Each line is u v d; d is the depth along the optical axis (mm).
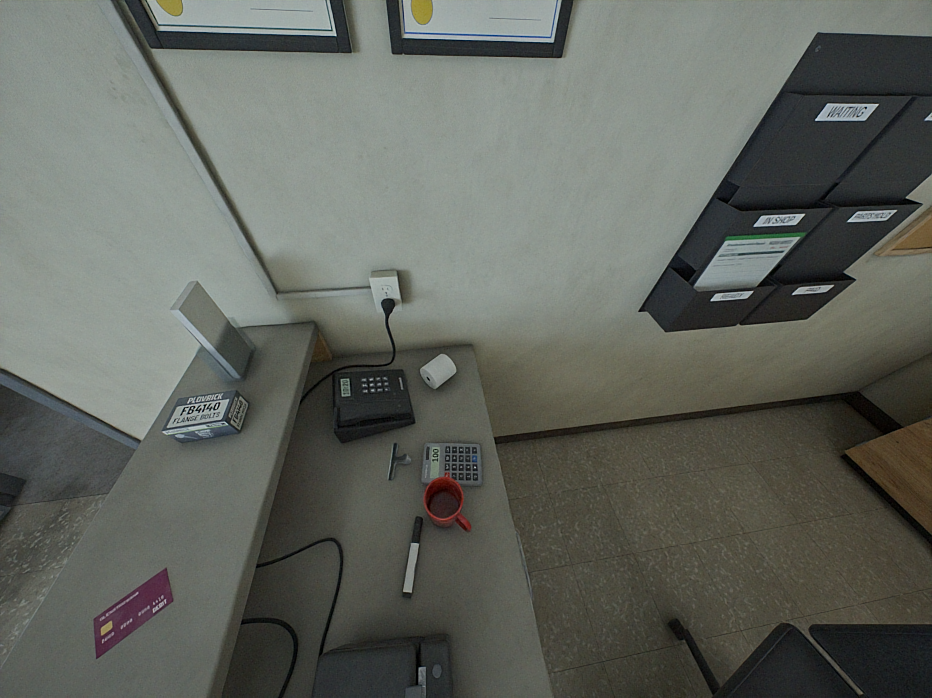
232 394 597
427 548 604
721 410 1797
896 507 1501
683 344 1191
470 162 585
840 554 1369
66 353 795
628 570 1310
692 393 1560
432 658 415
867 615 1225
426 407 829
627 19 465
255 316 791
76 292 672
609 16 459
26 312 691
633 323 1044
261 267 677
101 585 433
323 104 489
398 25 426
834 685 782
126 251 620
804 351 1383
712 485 1567
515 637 518
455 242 711
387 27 435
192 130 491
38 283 644
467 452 726
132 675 374
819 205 711
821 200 721
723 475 1604
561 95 525
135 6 382
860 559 1357
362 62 459
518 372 1175
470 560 592
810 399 1873
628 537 1396
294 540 608
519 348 1059
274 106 483
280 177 559
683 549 1368
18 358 785
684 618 1206
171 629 403
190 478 537
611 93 533
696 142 617
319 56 448
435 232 685
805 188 685
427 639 452
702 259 761
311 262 697
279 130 507
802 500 1526
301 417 799
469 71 484
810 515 1479
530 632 523
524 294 868
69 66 420
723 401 1704
